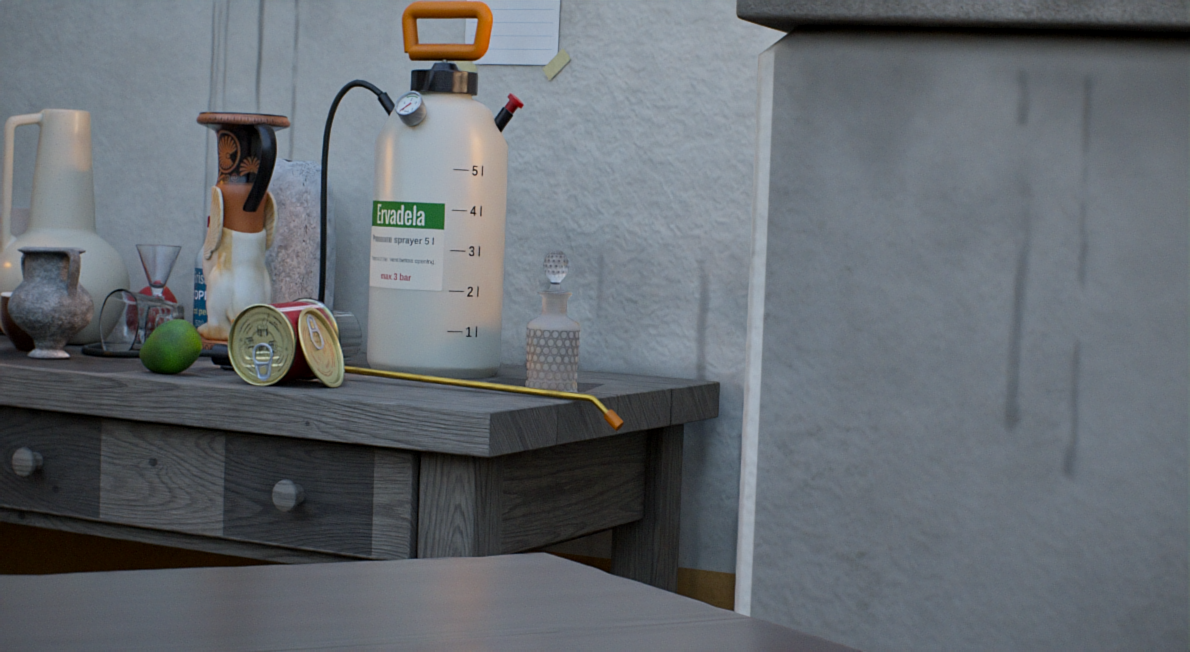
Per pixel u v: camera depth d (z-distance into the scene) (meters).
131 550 3.276
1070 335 1.782
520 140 2.976
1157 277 1.750
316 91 3.114
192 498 2.419
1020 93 1.795
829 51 1.868
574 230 2.945
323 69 3.108
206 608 1.272
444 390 2.470
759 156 1.896
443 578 1.426
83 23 3.292
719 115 2.852
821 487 1.878
